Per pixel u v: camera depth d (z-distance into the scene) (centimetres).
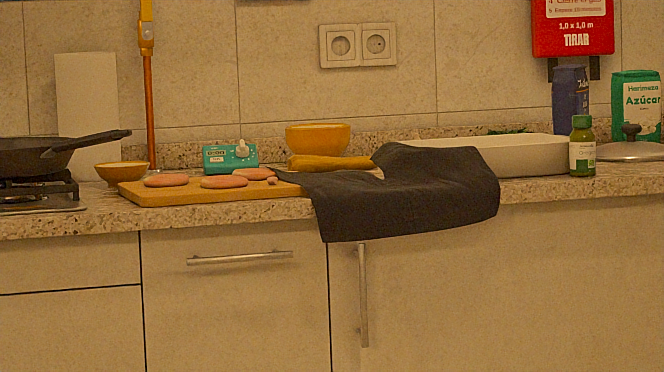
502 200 261.7
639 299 274.0
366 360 262.8
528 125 325.8
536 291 269.1
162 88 308.1
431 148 266.4
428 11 319.9
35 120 302.6
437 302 264.9
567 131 306.1
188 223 249.0
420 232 256.4
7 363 248.2
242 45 311.1
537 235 268.1
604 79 330.8
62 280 249.0
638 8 331.1
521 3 324.6
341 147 299.2
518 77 326.0
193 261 249.5
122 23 304.9
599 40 324.2
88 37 303.6
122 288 251.5
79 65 289.6
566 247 269.7
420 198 257.2
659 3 332.1
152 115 303.1
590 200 269.9
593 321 272.3
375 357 263.2
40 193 256.3
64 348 250.2
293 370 259.9
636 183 267.3
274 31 312.4
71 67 289.9
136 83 306.7
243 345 257.3
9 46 300.1
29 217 244.0
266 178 267.6
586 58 329.3
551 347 270.8
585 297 271.5
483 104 324.7
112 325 251.7
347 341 261.7
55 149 250.3
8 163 252.2
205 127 310.9
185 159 308.9
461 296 265.8
